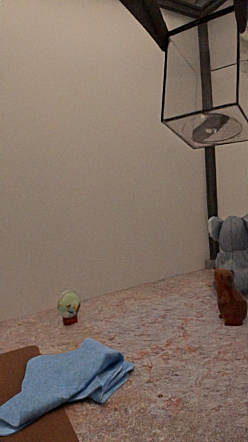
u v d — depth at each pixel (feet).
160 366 1.647
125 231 3.163
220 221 2.863
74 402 1.403
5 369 1.723
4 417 1.243
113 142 3.076
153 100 3.319
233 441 1.071
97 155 2.988
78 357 1.603
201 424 1.182
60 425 1.231
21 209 2.632
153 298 2.786
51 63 2.743
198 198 3.678
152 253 3.344
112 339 2.031
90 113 2.945
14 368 1.729
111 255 3.084
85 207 2.931
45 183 2.733
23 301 2.652
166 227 3.438
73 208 2.870
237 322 2.050
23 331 2.309
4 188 2.559
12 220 2.596
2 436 1.179
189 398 1.355
